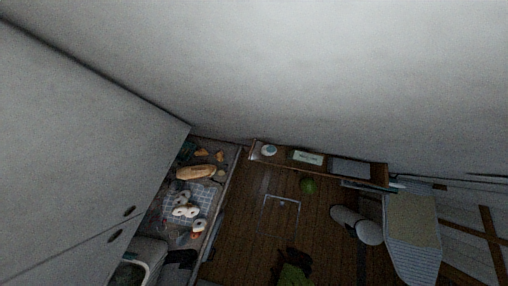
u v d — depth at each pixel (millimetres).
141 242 723
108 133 262
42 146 186
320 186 1687
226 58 129
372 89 131
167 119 410
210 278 1377
